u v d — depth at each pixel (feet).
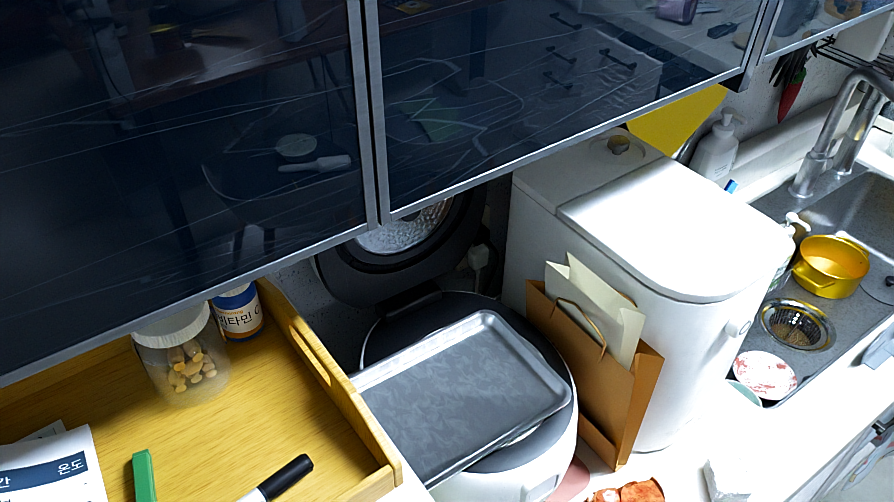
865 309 5.260
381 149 1.569
